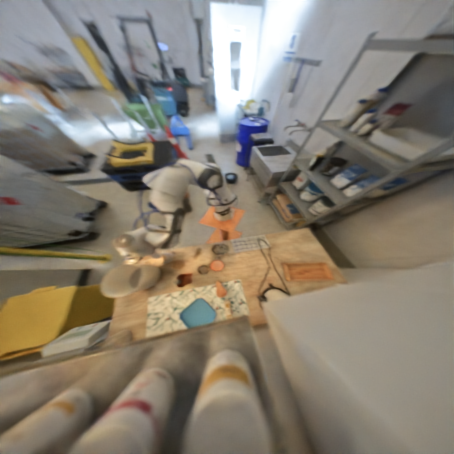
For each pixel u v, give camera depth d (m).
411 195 0.911
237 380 0.226
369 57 0.942
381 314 0.204
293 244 0.945
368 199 1.014
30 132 1.994
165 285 0.773
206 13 4.217
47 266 1.613
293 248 0.926
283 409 0.299
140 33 5.752
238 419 0.187
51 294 0.914
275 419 0.258
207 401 0.195
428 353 0.125
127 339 0.608
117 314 0.688
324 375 0.133
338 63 1.130
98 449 0.172
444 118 0.723
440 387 0.097
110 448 0.172
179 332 0.345
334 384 0.119
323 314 0.238
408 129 0.771
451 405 0.086
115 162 1.844
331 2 1.074
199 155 3.229
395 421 0.083
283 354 0.267
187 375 0.290
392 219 1.040
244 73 2.396
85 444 0.174
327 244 1.734
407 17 0.756
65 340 0.664
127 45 3.079
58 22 5.072
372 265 1.268
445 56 0.678
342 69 1.114
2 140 1.957
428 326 0.160
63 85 6.555
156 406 0.222
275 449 0.237
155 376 0.272
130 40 5.873
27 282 1.081
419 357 0.123
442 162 0.662
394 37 0.816
